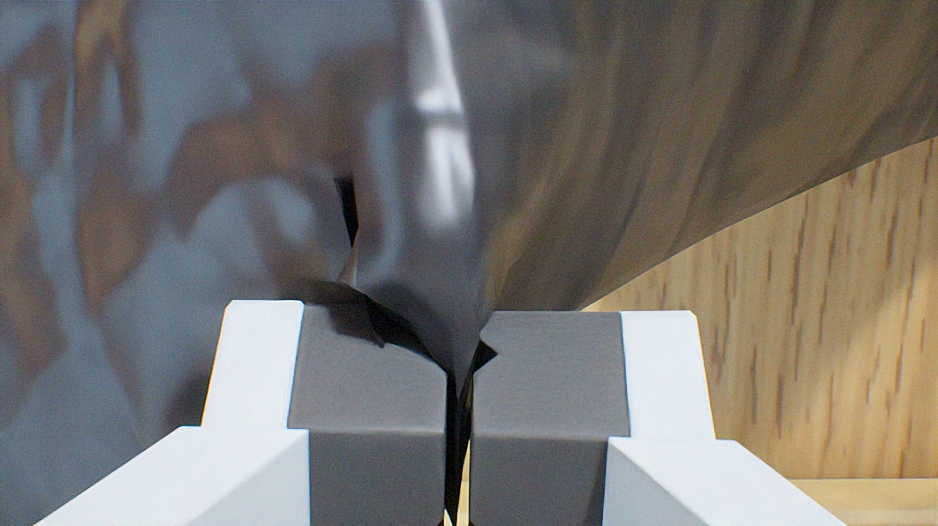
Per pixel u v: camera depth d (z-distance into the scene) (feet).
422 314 0.446
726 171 0.623
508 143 0.456
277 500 0.424
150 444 0.559
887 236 1.014
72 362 0.566
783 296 1.033
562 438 0.429
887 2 0.704
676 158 0.568
